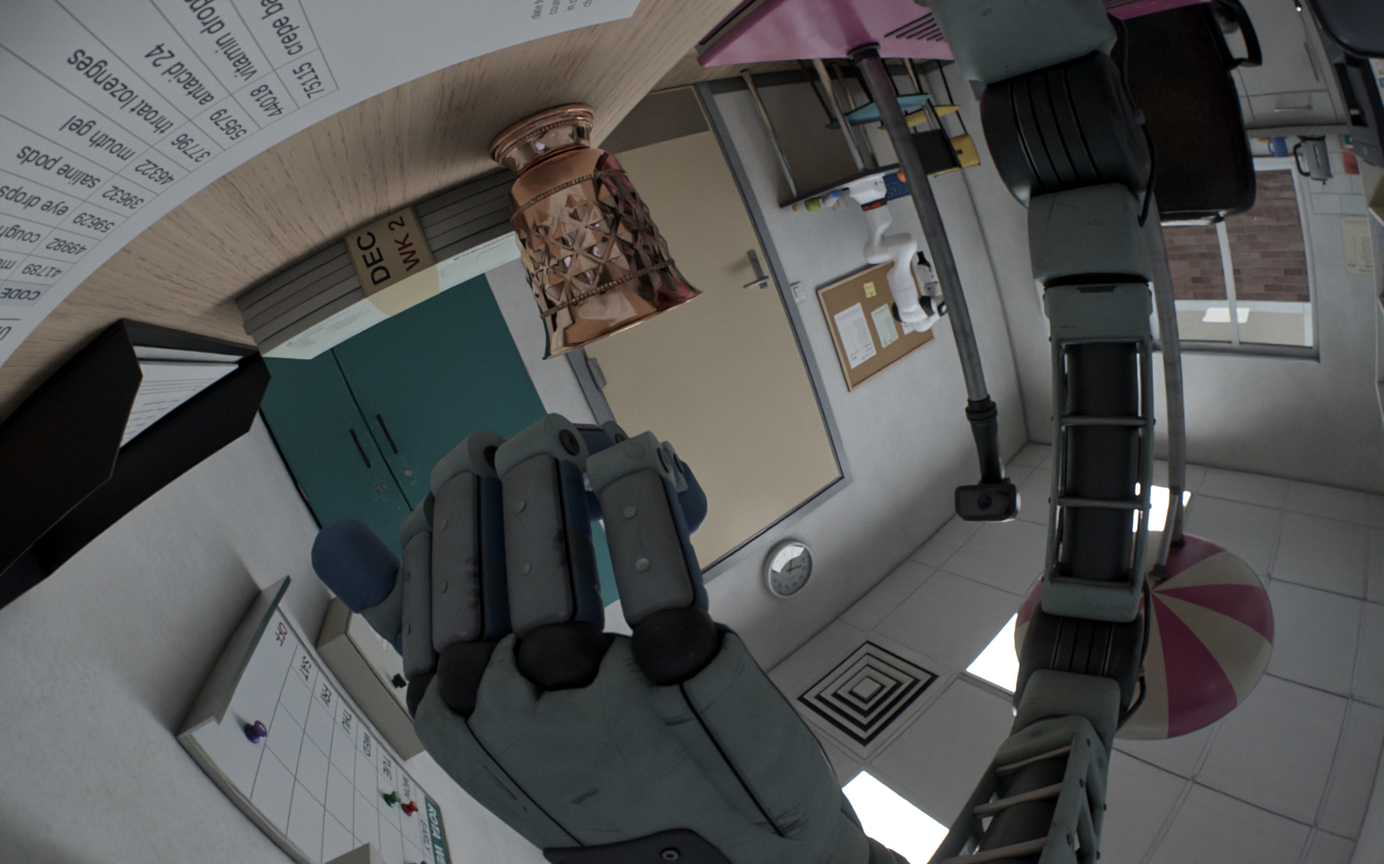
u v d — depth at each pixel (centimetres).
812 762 8.2
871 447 300.1
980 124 286.6
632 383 233.6
